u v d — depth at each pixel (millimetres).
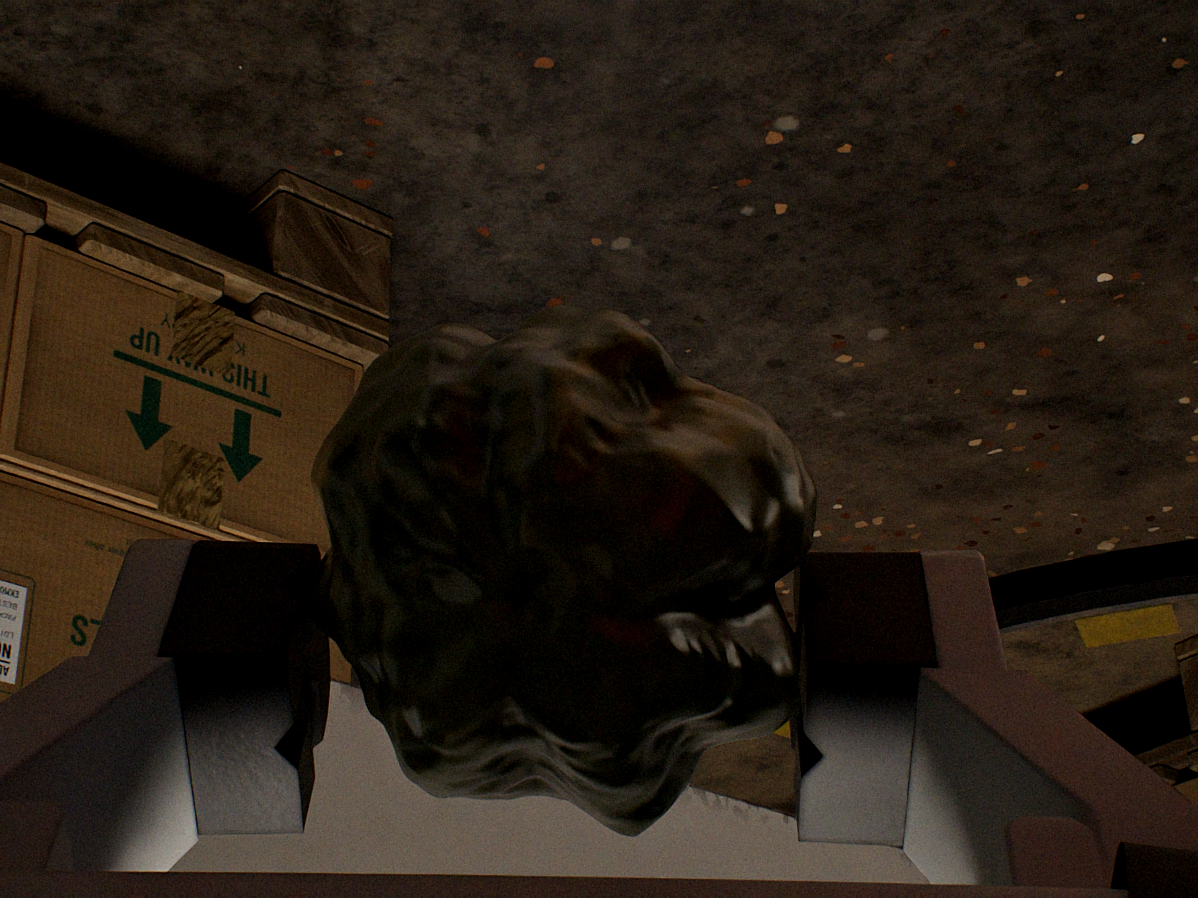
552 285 1904
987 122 1729
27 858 141
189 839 169
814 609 166
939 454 2178
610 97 1688
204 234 1827
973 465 2199
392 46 1631
